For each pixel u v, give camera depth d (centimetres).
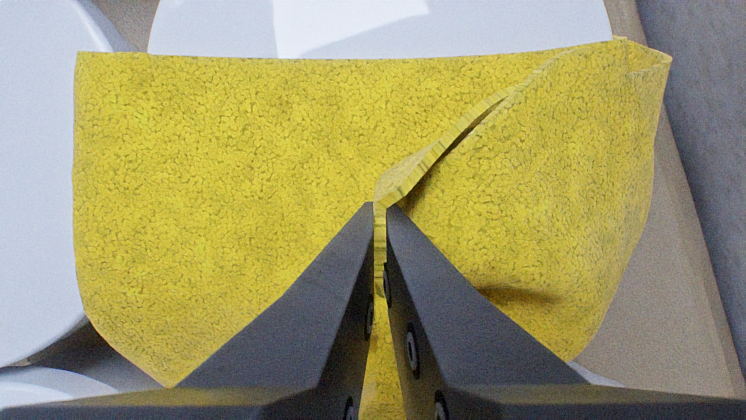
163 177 15.8
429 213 13.1
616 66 14.4
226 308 16.7
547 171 13.8
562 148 14.0
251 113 15.7
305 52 15.8
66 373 18.6
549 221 13.7
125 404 5.3
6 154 16.6
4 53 16.4
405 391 10.6
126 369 21.5
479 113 12.9
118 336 17.5
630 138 15.2
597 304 14.7
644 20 24.4
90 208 15.9
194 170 15.8
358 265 10.0
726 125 20.7
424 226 13.0
